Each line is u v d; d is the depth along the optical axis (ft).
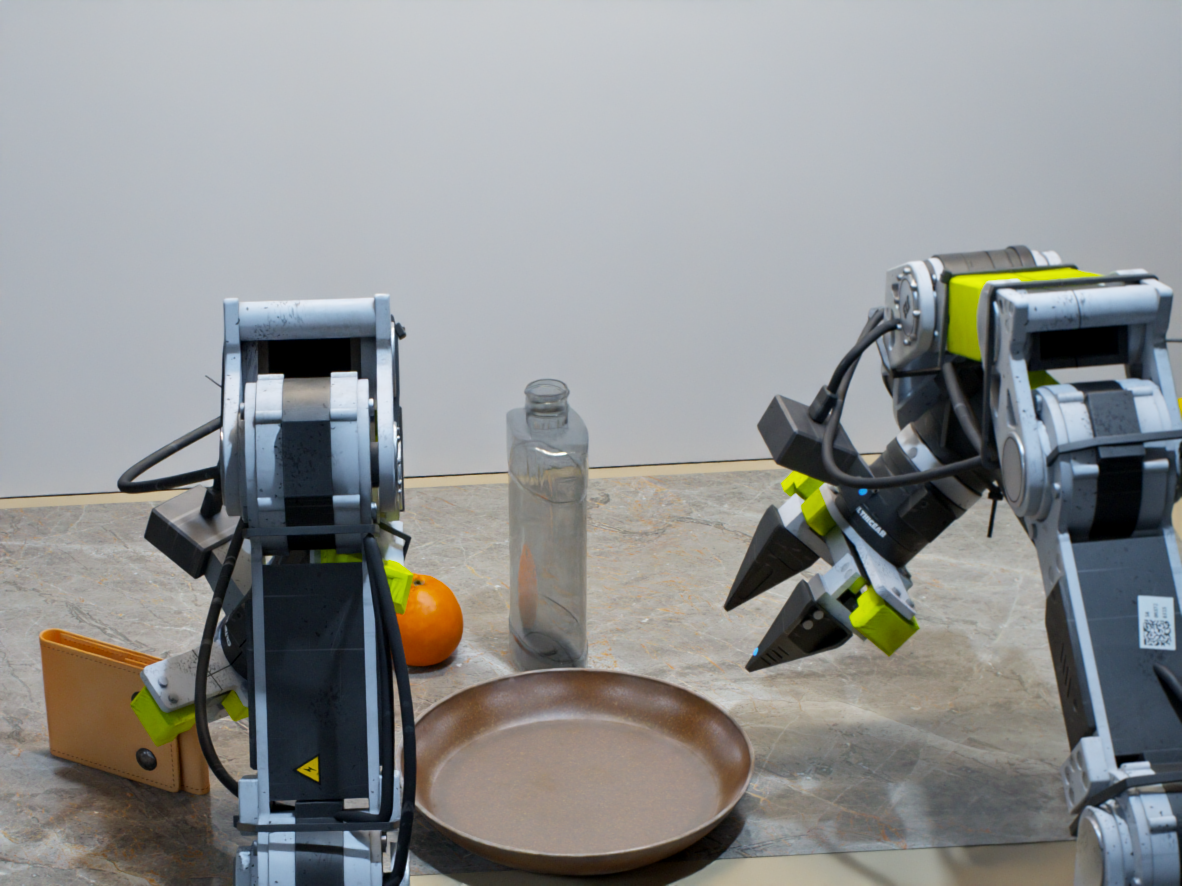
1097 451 5.046
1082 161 7.076
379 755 4.883
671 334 7.237
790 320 7.233
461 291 7.159
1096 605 5.055
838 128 7.010
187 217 7.040
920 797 6.160
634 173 7.039
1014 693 6.477
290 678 4.880
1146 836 4.824
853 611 5.827
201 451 7.326
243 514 4.826
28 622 6.856
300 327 4.975
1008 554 6.974
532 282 7.157
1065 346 5.400
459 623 6.601
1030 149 7.056
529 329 7.214
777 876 5.950
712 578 6.925
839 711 6.439
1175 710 4.996
